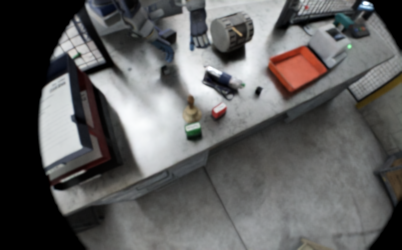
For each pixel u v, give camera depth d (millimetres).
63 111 413
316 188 1636
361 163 1834
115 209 1289
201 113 708
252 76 836
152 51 801
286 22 1012
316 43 940
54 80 444
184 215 1367
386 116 1816
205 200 1441
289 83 792
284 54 884
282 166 1671
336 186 1676
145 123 658
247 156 1653
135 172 583
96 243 1148
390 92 1668
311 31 1080
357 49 1114
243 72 836
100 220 1186
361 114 2126
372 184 1752
